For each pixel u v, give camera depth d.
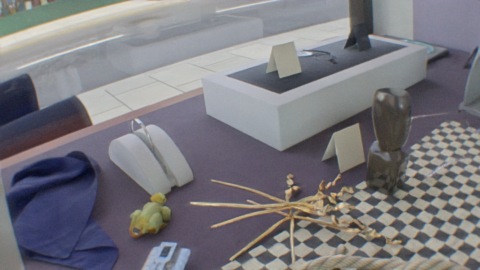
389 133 0.393
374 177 0.429
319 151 0.537
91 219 0.437
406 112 0.374
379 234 0.360
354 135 0.487
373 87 0.638
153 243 0.400
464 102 0.585
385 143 0.404
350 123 0.603
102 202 0.479
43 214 0.443
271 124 0.544
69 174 0.519
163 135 0.520
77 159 0.542
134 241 0.405
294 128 0.550
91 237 0.407
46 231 0.418
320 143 0.557
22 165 0.597
